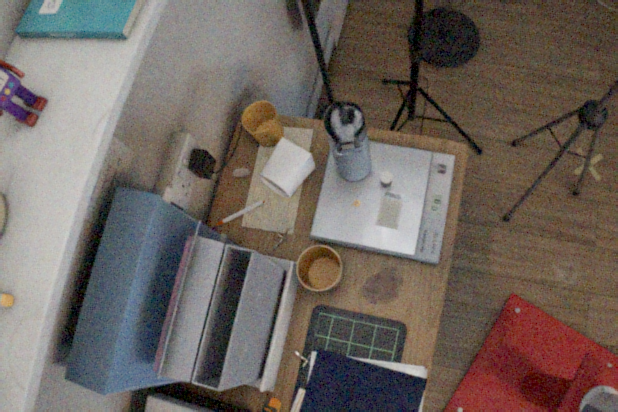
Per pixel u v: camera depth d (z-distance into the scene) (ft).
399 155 3.455
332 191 3.458
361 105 6.417
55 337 2.162
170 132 2.955
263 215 3.598
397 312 3.271
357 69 6.580
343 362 3.217
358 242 3.329
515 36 6.367
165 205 2.338
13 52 1.564
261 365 3.026
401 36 6.627
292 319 3.368
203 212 3.678
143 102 2.588
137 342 2.299
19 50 1.560
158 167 2.895
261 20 4.039
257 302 2.690
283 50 4.786
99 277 2.192
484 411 5.115
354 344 3.250
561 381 4.129
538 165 5.824
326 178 3.492
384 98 6.395
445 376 5.333
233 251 2.591
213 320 2.471
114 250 2.217
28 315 1.260
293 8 4.813
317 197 3.585
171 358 2.310
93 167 1.375
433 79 6.366
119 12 1.455
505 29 6.420
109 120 1.406
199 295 2.409
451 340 5.434
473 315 5.470
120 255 2.205
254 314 2.673
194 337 2.369
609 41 6.133
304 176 3.516
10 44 1.578
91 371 2.072
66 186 1.353
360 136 2.729
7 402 1.198
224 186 3.726
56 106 1.446
